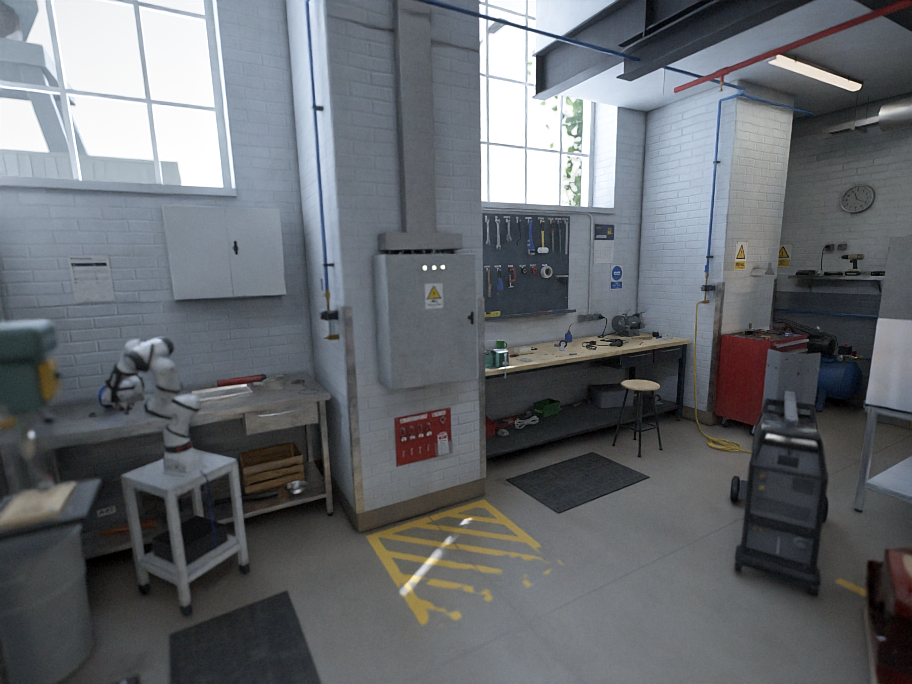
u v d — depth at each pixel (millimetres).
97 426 2503
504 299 4457
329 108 2532
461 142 2927
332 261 2823
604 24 3588
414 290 2681
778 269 5822
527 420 4360
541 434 4159
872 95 4667
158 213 3034
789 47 2981
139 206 2979
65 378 2924
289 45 3244
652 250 5139
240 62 3133
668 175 4871
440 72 2792
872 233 4976
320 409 3063
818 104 4905
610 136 4937
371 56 2584
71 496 1619
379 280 2692
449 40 2790
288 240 3447
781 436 2427
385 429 2963
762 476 2400
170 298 3136
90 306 2932
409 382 2753
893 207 4804
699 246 4652
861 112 4950
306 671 1967
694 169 4614
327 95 2540
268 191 3333
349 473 3012
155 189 2979
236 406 2809
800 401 2824
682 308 4890
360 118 2604
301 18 2866
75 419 2633
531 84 4665
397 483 3064
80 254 2871
